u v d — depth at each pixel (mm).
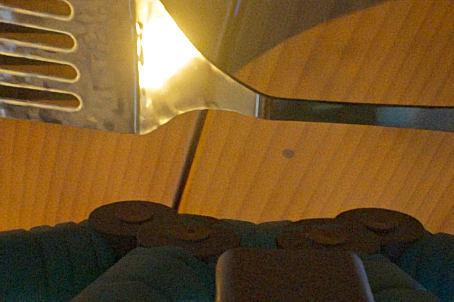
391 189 418
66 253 157
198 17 378
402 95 385
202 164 429
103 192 452
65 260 156
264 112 358
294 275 87
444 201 417
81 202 459
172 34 362
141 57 379
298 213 437
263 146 415
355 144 405
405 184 415
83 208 461
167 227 161
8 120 433
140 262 147
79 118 411
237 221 167
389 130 397
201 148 423
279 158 418
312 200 431
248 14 373
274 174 425
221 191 437
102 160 438
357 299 83
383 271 147
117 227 162
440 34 363
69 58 391
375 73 380
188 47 361
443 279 158
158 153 429
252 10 372
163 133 421
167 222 163
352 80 384
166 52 370
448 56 369
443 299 158
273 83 393
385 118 356
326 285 85
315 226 163
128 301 134
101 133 428
